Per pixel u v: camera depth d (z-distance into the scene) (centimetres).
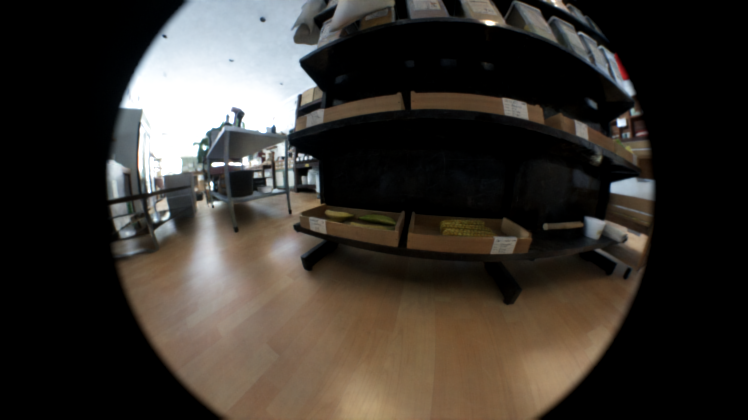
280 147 363.5
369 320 31.0
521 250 23.6
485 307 29.1
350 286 45.7
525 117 18.5
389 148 52.2
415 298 39.6
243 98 232.7
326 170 62.5
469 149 42.8
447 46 27.9
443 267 55.7
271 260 53.0
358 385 11.8
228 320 16.0
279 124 352.0
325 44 29.8
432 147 47.1
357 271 55.2
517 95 30.4
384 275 53.0
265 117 378.2
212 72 89.7
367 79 49.1
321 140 46.9
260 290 33.3
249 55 110.0
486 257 27.2
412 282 48.0
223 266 36.3
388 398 8.9
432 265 58.2
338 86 53.7
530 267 39.0
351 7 18.6
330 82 53.4
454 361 15.3
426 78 41.9
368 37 27.6
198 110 160.7
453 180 46.8
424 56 35.5
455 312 30.8
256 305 26.4
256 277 38.9
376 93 49.3
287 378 9.4
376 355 19.8
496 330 19.6
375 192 57.2
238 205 149.9
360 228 37.3
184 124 163.9
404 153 50.8
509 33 12.6
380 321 30.8
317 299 37.0
